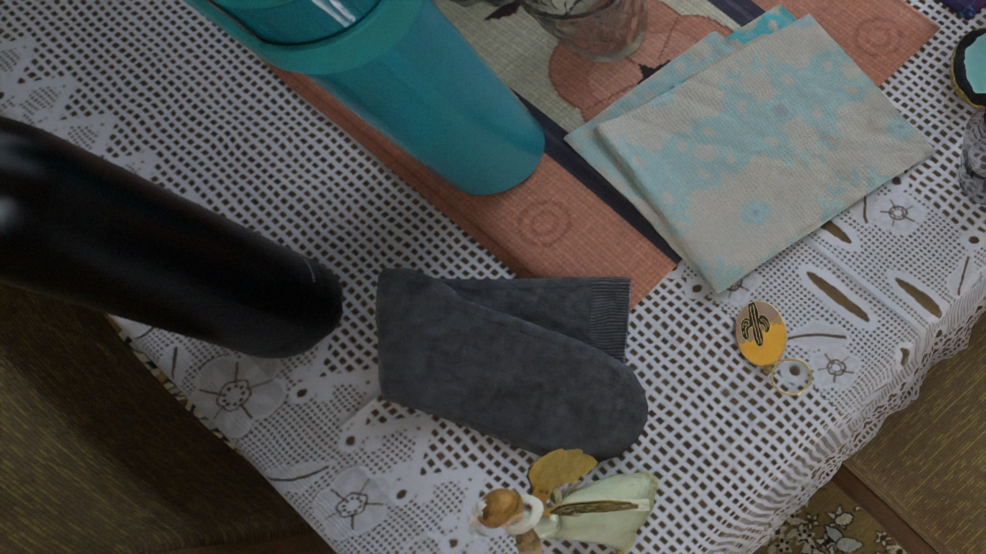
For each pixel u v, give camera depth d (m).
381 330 0.476
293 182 0.530
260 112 0.545
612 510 0.411
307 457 0.475
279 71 0.551
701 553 0.459
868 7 0.565
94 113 0.544
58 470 0.485
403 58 0.395
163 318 0.400
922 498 0.754
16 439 0.489
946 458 0.762
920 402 0.777
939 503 0.752
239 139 0.538
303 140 0.539
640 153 0.525
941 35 0.560
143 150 0.536
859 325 0.498
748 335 0.494
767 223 0.510
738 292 0.505
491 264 0.511
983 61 0.543
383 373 0.469
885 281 0.506
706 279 0.504
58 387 0.550
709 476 0.472
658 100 0.539
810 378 0.486
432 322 0.477
